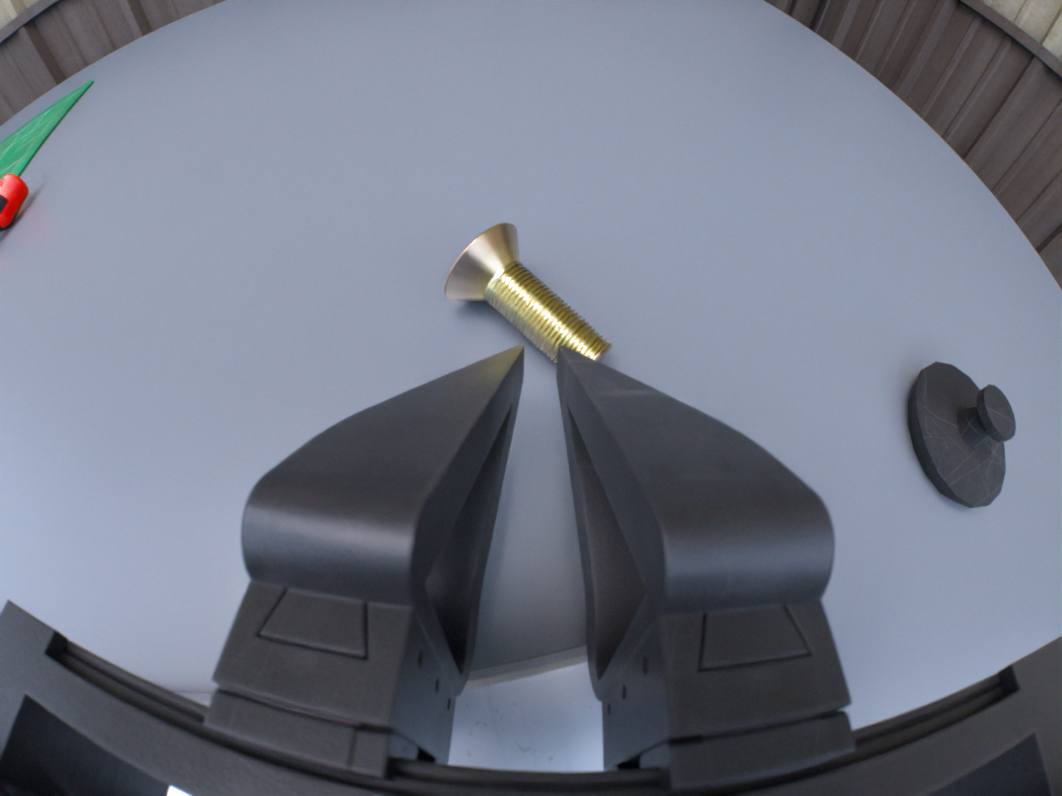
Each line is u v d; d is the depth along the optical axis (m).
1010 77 0.330
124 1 0.380
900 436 0.127
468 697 0.082
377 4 0.305
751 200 0.176
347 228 0.163
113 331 0.143
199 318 0.145
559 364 0.107
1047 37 0.218
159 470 0.119
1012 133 0.378
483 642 0.103
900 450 0.125
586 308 0.146
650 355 0.139
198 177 0.186
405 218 0.165
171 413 0.128
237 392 0.131
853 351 0.142
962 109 0.457
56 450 0.119
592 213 0.167
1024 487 0.116
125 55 0.352
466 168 0.179
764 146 0.200
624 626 0.069
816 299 0.152
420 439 0.055
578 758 0.076
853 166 0.202
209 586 0.104
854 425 0.129
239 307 0.146
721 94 0.225
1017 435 0.127
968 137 0.472
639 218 0.167
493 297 0.128
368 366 0.136
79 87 0.317
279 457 0.122
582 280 0.151
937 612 0.099
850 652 0.097
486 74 0.222
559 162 0.182
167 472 0.119
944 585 0.103
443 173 0.177
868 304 0.153
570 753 0.076
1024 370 0.143
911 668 0.092
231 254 0.159
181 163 0.195
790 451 0.125
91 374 0.134
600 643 0.068
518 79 0.219
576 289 0.150
